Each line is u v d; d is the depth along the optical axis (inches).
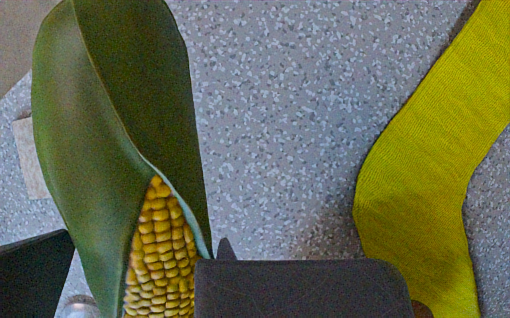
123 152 4.52
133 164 4.58
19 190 10.99
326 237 10.98
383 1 9.27
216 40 9.71
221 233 11.05
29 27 43.96
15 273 4.06
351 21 9.45
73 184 4.63
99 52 4.31
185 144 5.04
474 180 10.41
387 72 9.75
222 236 11.07
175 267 5.16
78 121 4.41
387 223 10.49
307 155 10.39
